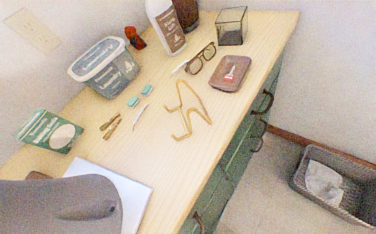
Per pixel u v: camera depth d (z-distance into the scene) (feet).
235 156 1.822
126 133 1.384
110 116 1.574
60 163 1.437
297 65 2.062
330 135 2.791
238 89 1.264
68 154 1.468
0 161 1.691
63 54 1.785
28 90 1.663
